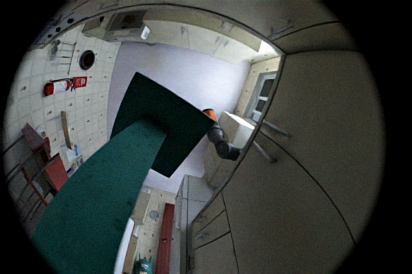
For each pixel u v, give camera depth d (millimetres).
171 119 367
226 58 1166
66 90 614
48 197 438
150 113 354
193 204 1110
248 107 1565
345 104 70
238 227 345
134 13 486
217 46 899
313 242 68
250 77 1561
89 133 1490
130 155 185
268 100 388
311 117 187
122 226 87
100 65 1107
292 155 241
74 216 51
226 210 477
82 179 90
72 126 1002
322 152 143
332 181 97
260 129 423
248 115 1606
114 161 150
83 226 52
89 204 77
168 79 1699
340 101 84
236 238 320
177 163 453
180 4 177
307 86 193
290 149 253
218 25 574
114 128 372
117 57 1374
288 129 274
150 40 1028
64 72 491
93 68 991
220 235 424
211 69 1631
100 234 61
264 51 928
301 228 123
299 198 173
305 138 204
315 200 125
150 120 344
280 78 320
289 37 158
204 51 1163
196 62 1569
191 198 1178
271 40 239
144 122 309
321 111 151
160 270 1011
